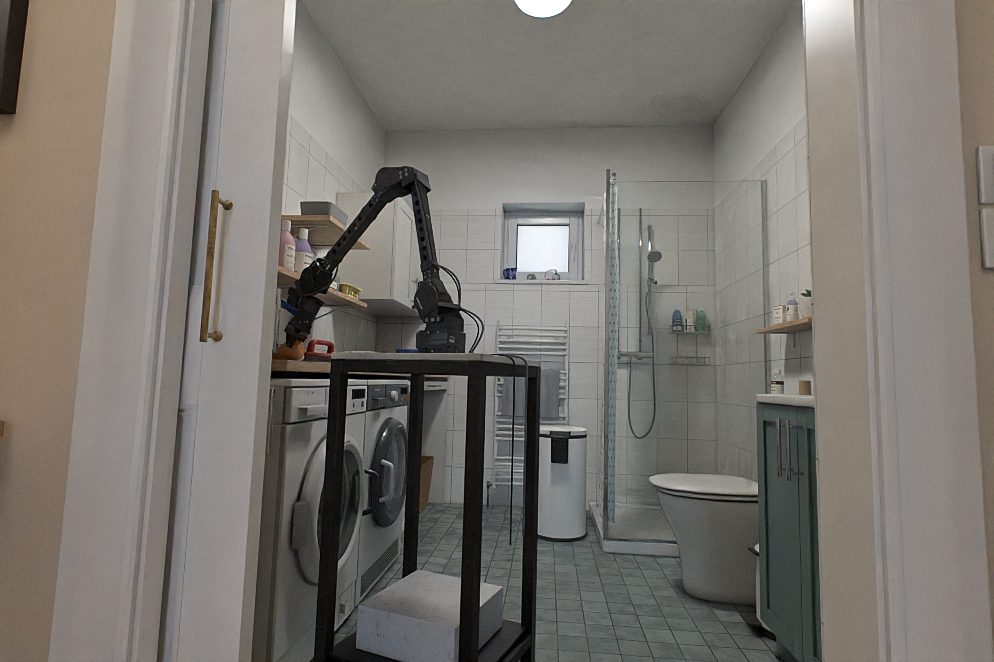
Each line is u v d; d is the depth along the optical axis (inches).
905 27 28.89
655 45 112.81
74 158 33.54
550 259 156.02
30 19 34.87
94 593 30.04
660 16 103.88
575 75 124.66
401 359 47.00
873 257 28.07
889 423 26.96
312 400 59.81
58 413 31.93
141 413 30.85
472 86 130.56
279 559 53.39
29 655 30.62
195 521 32.53
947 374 26.58
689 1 99.60
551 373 139.36
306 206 90.43
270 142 34.56
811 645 54.93
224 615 31.79
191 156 33.84
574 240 154.42
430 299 53.36
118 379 31.24
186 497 32.95
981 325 27.51
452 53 117.54
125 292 31.73
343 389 50.08
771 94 108.59
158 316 31.66
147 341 31.25
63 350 32.31
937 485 26.38
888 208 28.11
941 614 25.83
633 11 102.69
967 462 26.08
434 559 98.45
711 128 146.57
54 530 31.23
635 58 117.51
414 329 148.64
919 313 27.38
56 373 32.20
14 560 31.28
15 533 31.44
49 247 33.09
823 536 31.97
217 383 33.28
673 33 108.80
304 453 58.41
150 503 30.88
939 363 26.78
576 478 113.60
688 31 108.05
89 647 29.76
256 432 32.96
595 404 141.90
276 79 34.96
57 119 33.94
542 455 115.08
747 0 98.93
